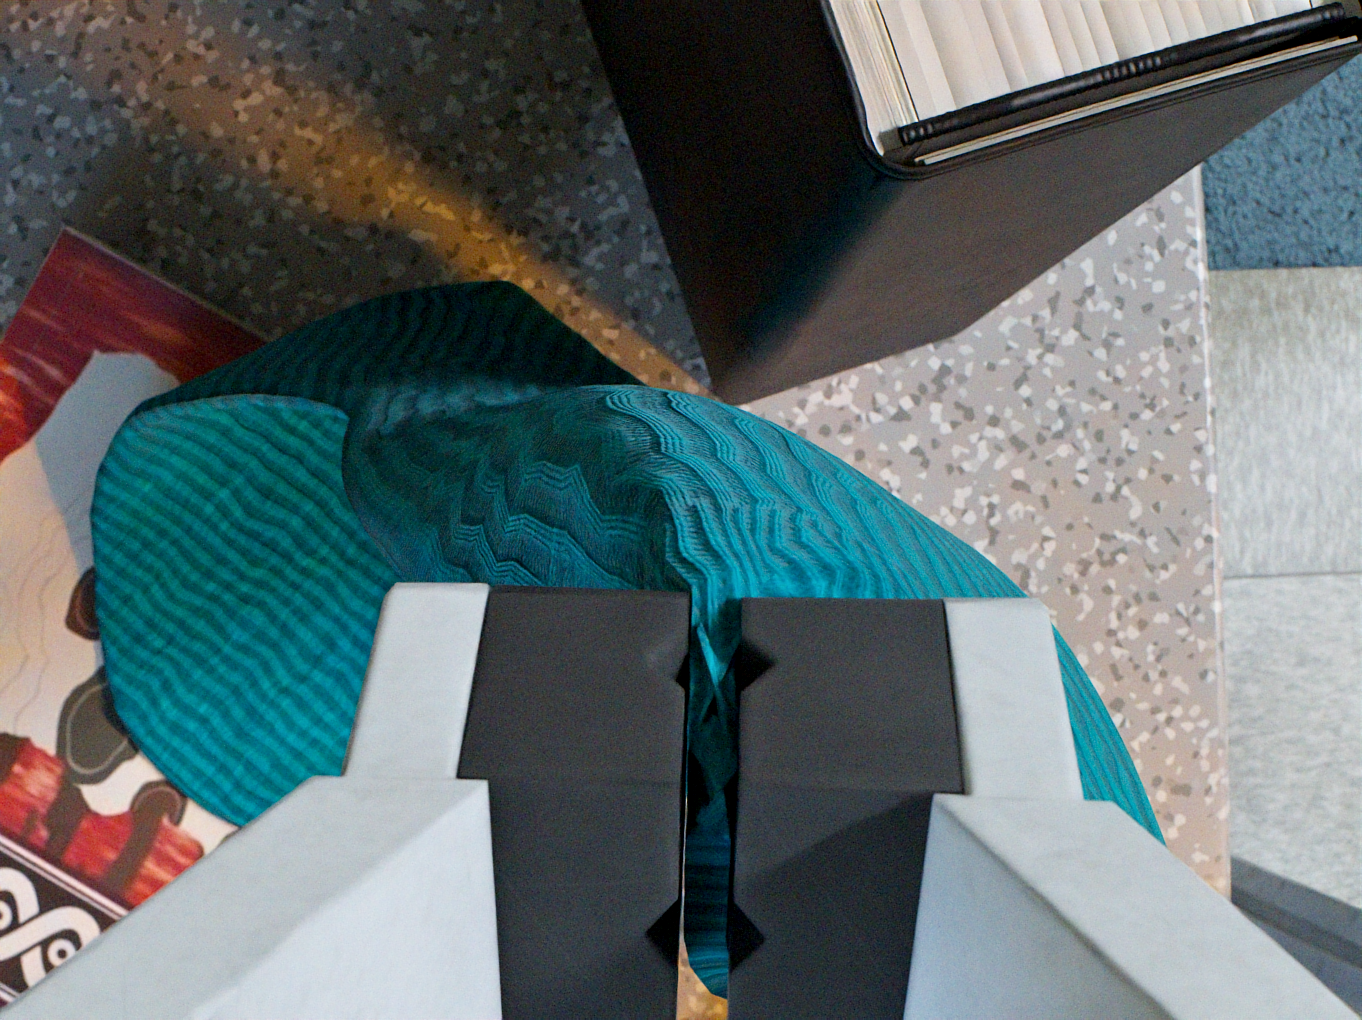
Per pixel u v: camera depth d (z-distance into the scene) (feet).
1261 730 4.324
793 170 0.758
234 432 1.306
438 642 0.306
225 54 1.359
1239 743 4.333
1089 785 0.427
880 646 0.301
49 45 1.363
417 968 0.286
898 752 0.283
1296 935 3.079
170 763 1.367
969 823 0.271
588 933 0.303
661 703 0.294
